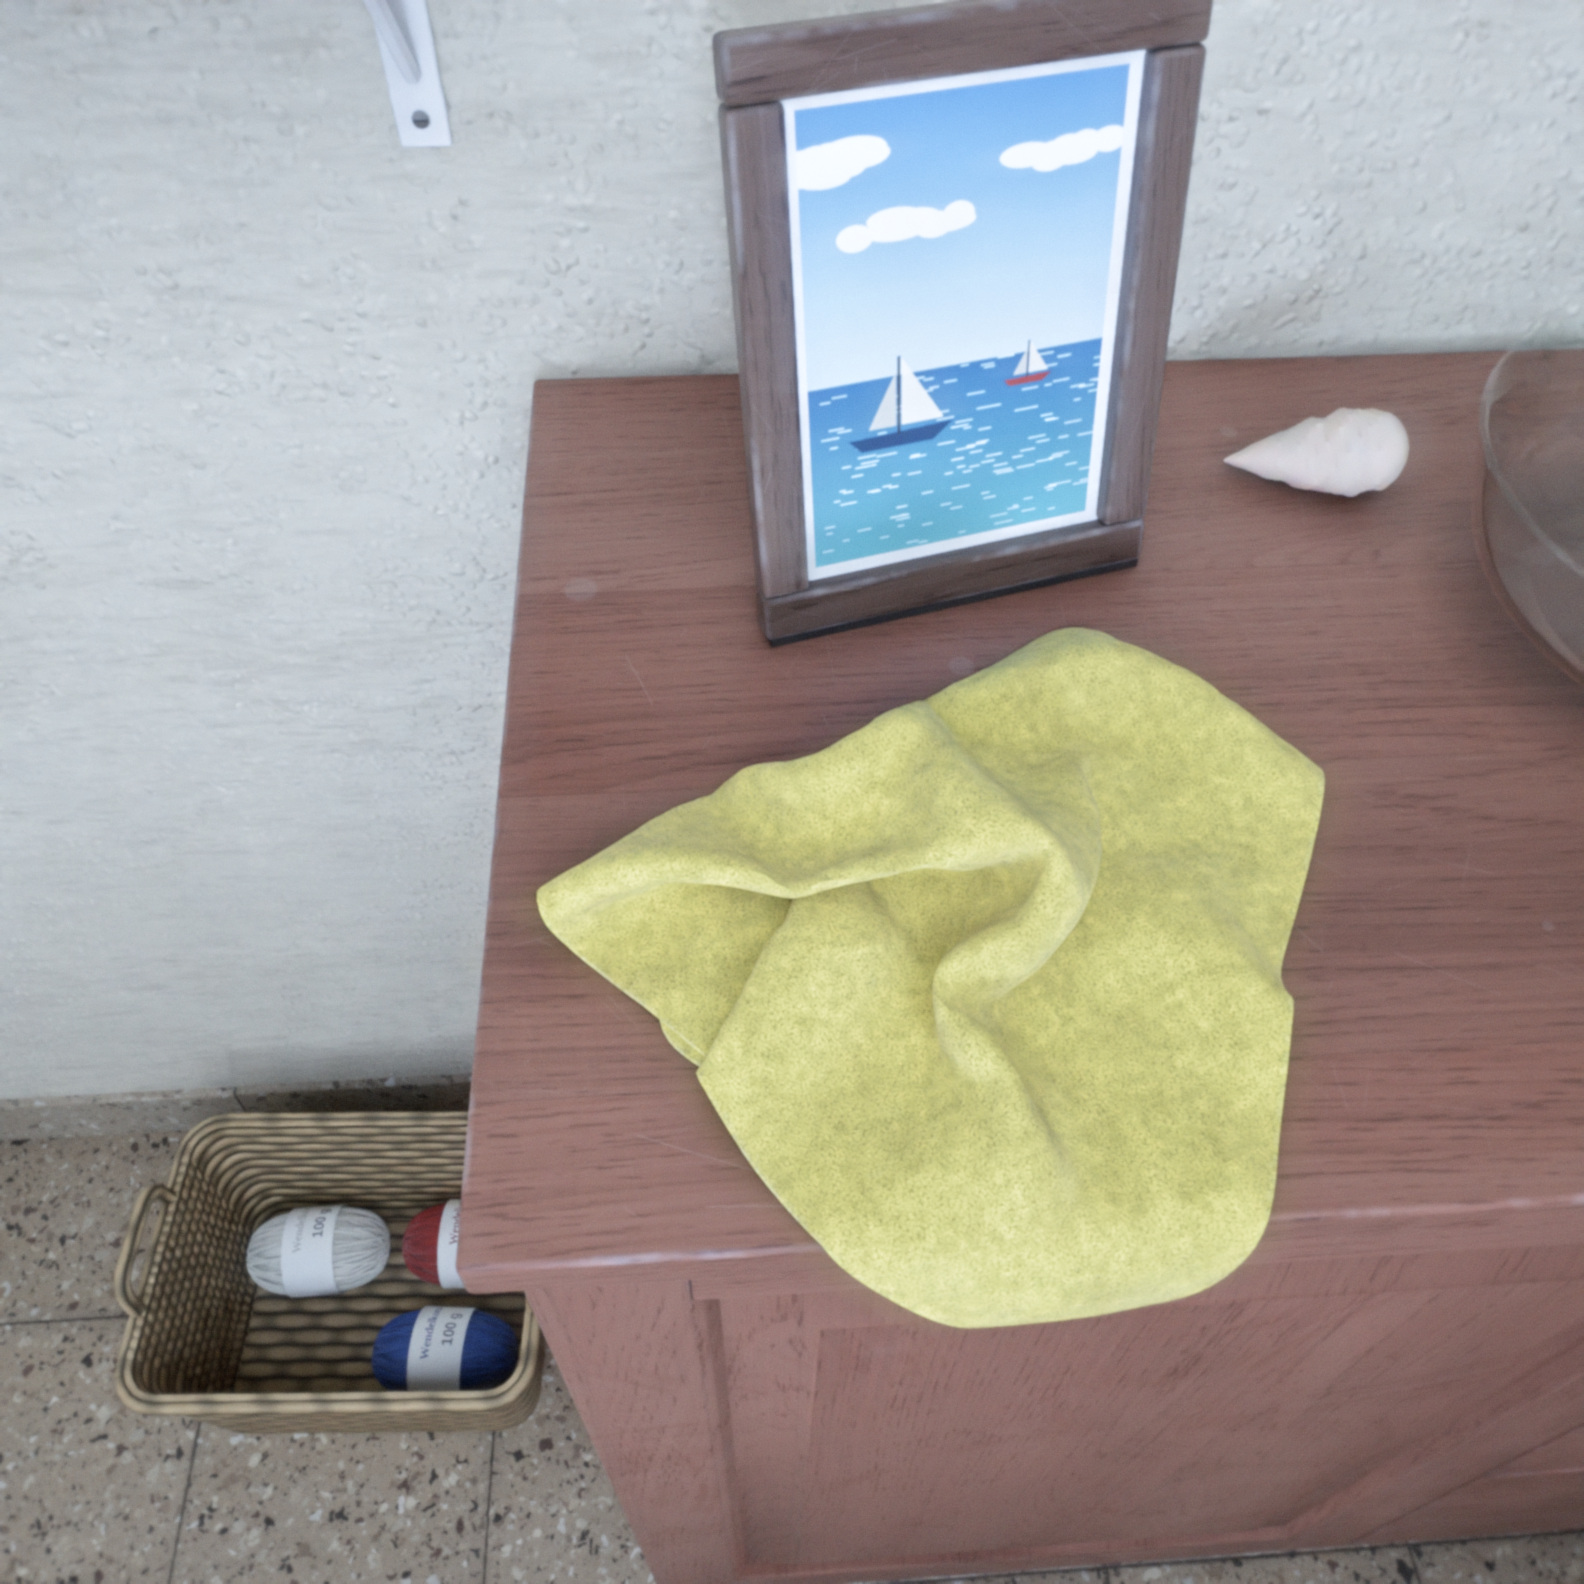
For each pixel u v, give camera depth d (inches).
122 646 31.58
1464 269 26.08
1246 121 23.50
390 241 24.18
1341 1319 21.13
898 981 17.53
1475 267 26.07
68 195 23.14
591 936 17.92
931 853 16.89
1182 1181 15.92
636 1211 15.77
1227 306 26.38
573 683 21.01
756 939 17.79
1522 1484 33.91
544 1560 42.37
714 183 23.73
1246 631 21.89
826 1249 15.48
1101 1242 15.59
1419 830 19.40
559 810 19.45
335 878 39.48
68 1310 46.97
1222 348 27.13
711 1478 26.98
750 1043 16.37
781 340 18.38
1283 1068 16.67
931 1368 21.78
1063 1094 16.63
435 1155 45.91
